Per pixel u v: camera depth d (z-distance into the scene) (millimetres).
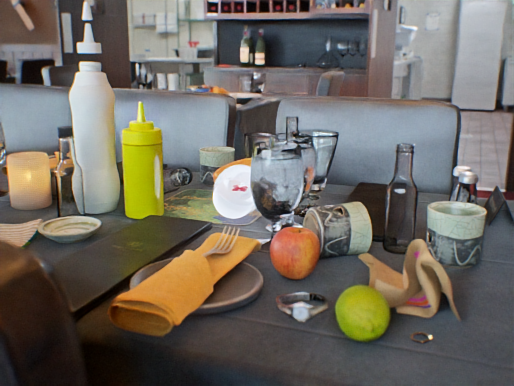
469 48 10062
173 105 1609
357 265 837
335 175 1470
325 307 680
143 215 1036
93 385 644
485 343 620
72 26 4717
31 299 348
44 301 357
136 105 1651
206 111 1575
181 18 10197
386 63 4364
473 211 856
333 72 3009
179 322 600
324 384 545
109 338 624
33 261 362
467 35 10027
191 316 672
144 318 620
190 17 10135
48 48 5652
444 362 581
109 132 1052
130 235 917
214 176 1154
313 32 4725
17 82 5153
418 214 1099
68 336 379
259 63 4648
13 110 1786
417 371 564
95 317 668
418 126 1399
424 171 1402
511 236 976
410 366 573
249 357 585
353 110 1449
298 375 556
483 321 670
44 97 1750
